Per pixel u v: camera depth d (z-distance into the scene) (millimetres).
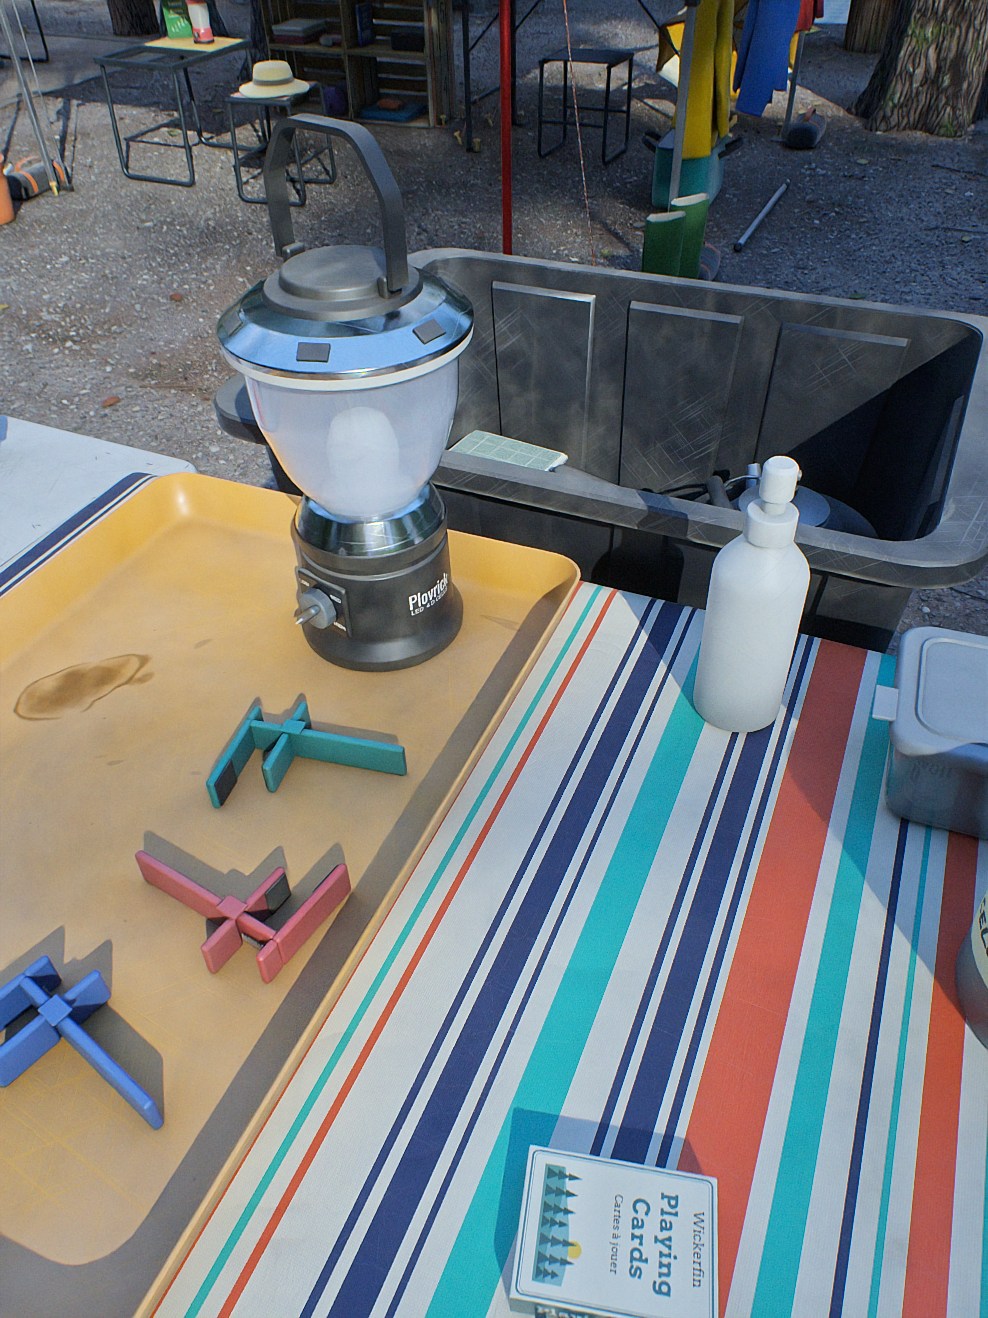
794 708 741
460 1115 522
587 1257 454
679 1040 549
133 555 904
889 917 604
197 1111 524
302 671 782
